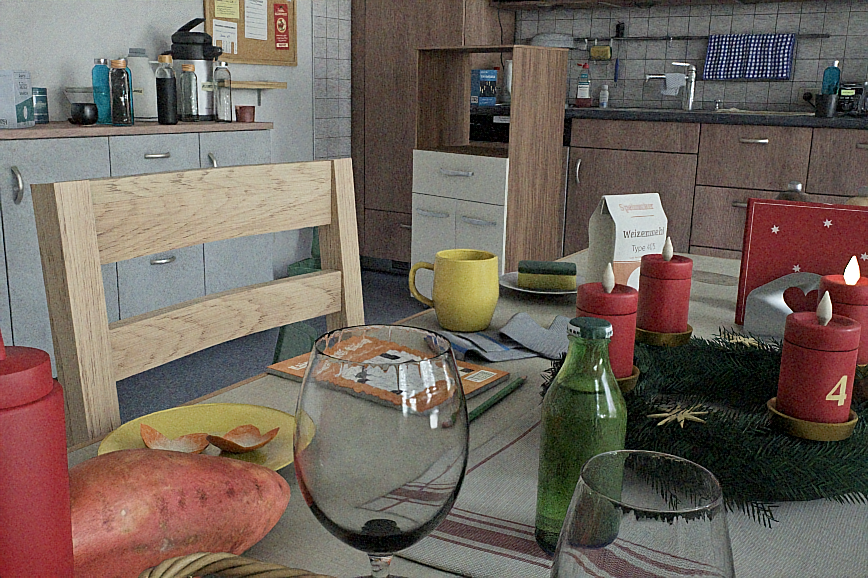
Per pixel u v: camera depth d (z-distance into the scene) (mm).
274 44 4116
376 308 4097
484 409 804
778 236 1074
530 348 984
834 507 635
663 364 815
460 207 3792
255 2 3971
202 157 3228
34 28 3087
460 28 4256
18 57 3050
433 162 3873
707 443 622
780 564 556
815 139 3504
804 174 3549
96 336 762
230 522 512
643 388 799
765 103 4114
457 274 1042
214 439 674
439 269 1057
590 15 4482
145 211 820
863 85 3659
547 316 1153
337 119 4608
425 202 3948
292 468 681
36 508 374
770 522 610
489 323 1081
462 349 939
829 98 3446
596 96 4543
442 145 4076
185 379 3064
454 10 4256
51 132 2679
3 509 365
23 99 2708
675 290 802
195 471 507
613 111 3908
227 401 820
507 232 3641
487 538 578
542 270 1245
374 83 4583
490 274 1052
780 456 600
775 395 789
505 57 4667
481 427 771
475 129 4311
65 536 393
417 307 4133
